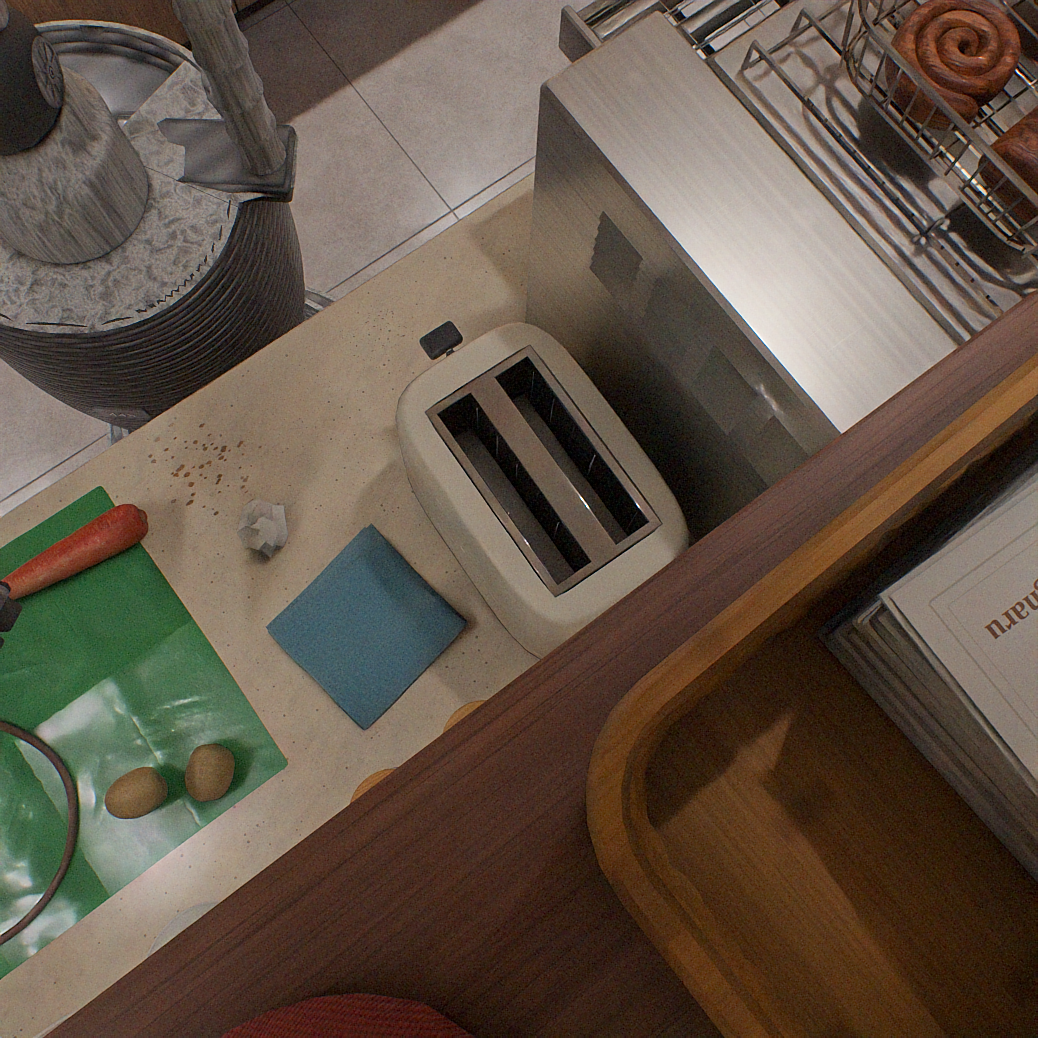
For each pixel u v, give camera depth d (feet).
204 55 2.797
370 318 3.272
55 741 2.929
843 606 1.001
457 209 6.574
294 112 6.713
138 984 0.923
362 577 3.044
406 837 0.958
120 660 2.982
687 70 2.058
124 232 3.232
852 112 2.044
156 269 3.276
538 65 6.844
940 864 0.945
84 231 3.107
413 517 3.116
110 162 3.011
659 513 2.494
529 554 2.458
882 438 1.065
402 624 2.962
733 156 2.014
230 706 2.964
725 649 0.760
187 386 3.668
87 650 2.987
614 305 2.426
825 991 0.917
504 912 0.944
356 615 3.015
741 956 0.836
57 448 6.124
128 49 3.454
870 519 0.787
